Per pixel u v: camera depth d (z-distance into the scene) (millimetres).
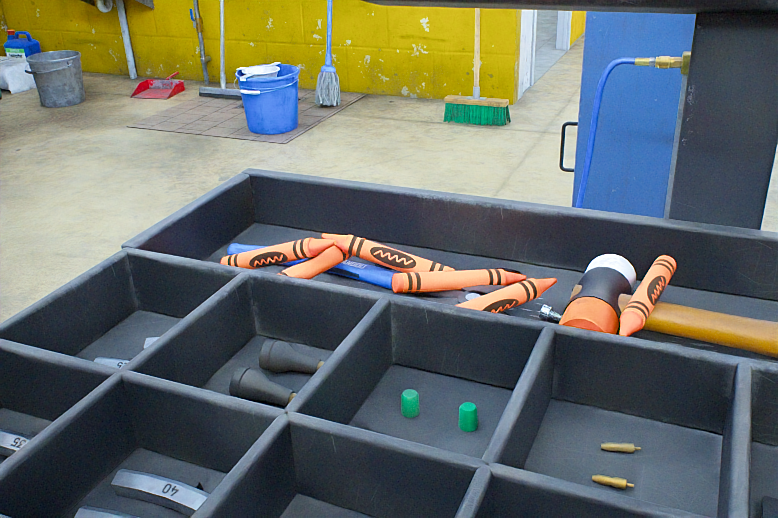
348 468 360
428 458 337
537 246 585
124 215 2825
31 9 4928
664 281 493
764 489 376
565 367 431
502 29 3800
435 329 456
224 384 469
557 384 438
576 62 4727
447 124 3685
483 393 452
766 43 480
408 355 472
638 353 410
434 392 454
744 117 503
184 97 4315
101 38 4805
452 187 2956
